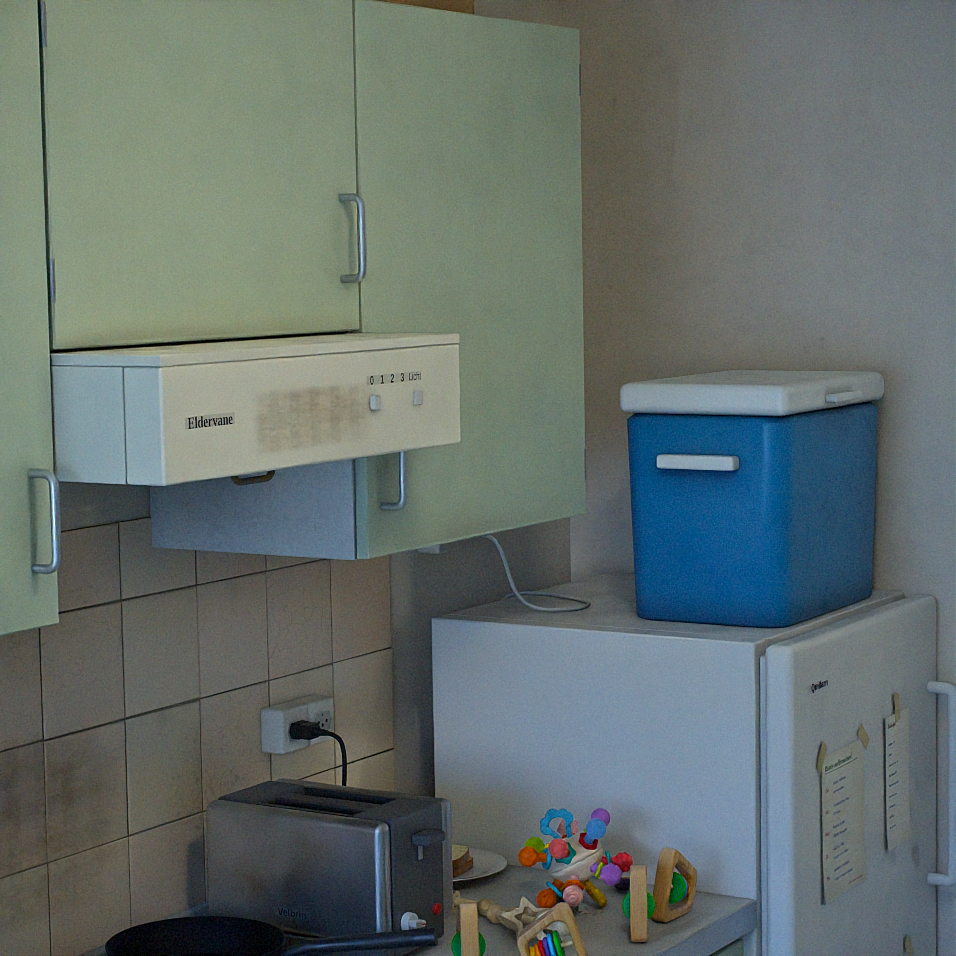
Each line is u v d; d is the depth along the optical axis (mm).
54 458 2426
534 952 2925
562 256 3284
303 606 3371
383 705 3551
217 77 2625
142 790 3083
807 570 3414
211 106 2618
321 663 3412
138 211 2520
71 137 2427
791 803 3244
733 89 3792
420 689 3646
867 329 3708
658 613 3449
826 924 3354
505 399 3168
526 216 3198
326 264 2812
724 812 3294
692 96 3831
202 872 3195
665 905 3163
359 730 3500
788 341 3780
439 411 2773
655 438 3419
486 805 3501
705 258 3845
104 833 3023
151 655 3089
